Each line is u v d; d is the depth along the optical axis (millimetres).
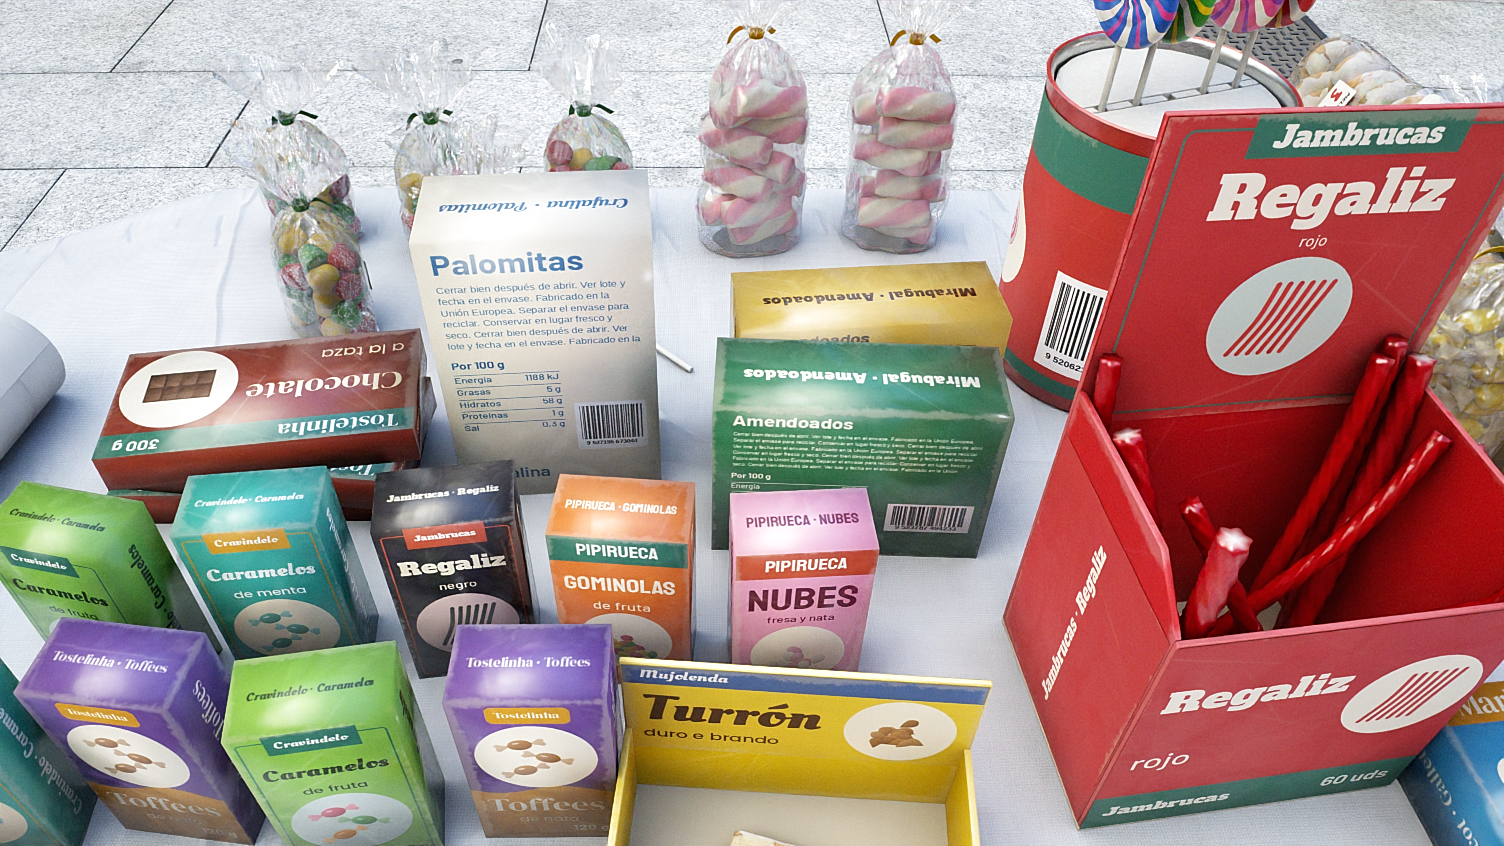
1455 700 454
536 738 423
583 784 451
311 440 564
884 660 558
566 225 520
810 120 2515
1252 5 563
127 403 578
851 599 487
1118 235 602
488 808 464
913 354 565
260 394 586
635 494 483
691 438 672
